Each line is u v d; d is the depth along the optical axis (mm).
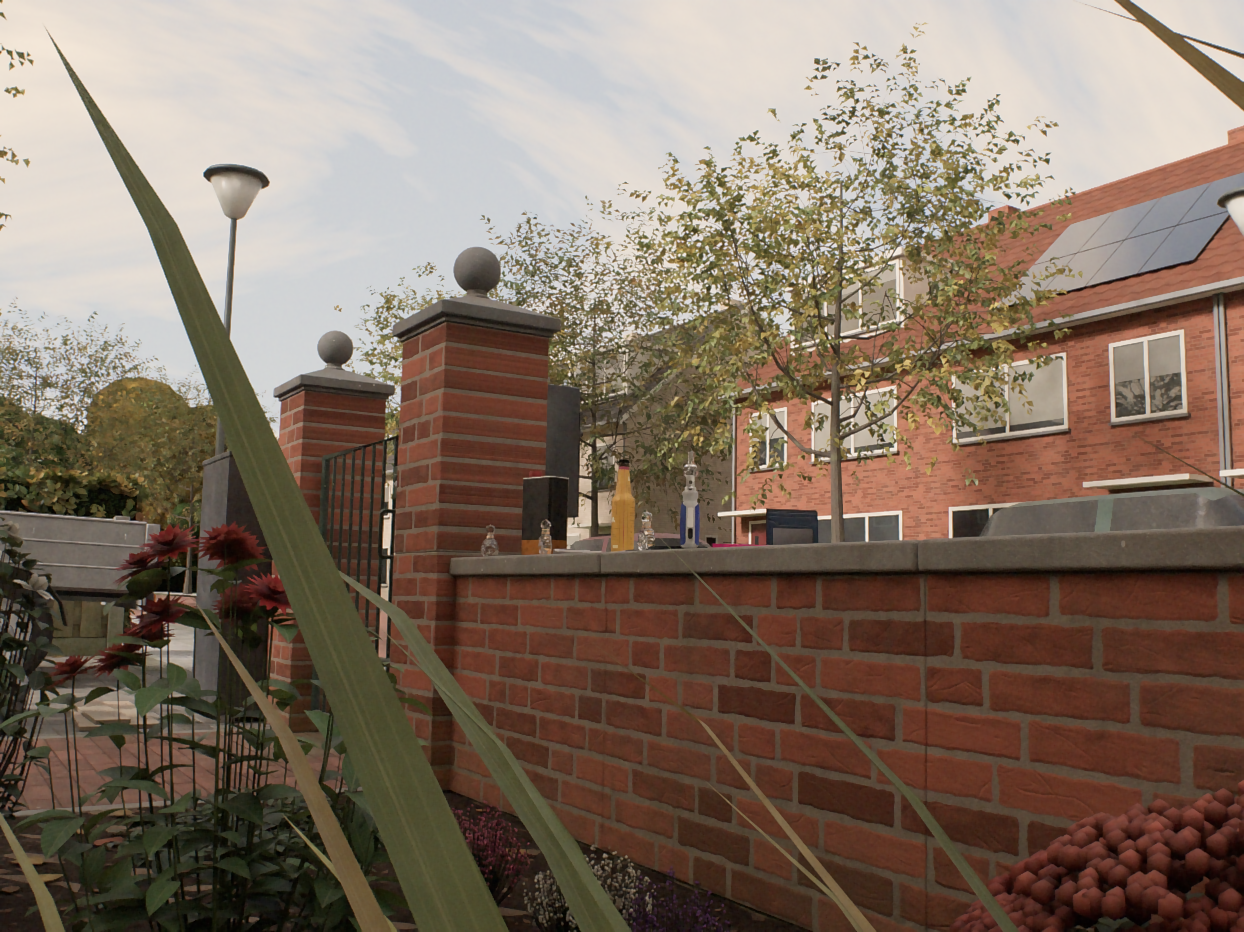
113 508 8115
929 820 197
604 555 2296
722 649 1974
